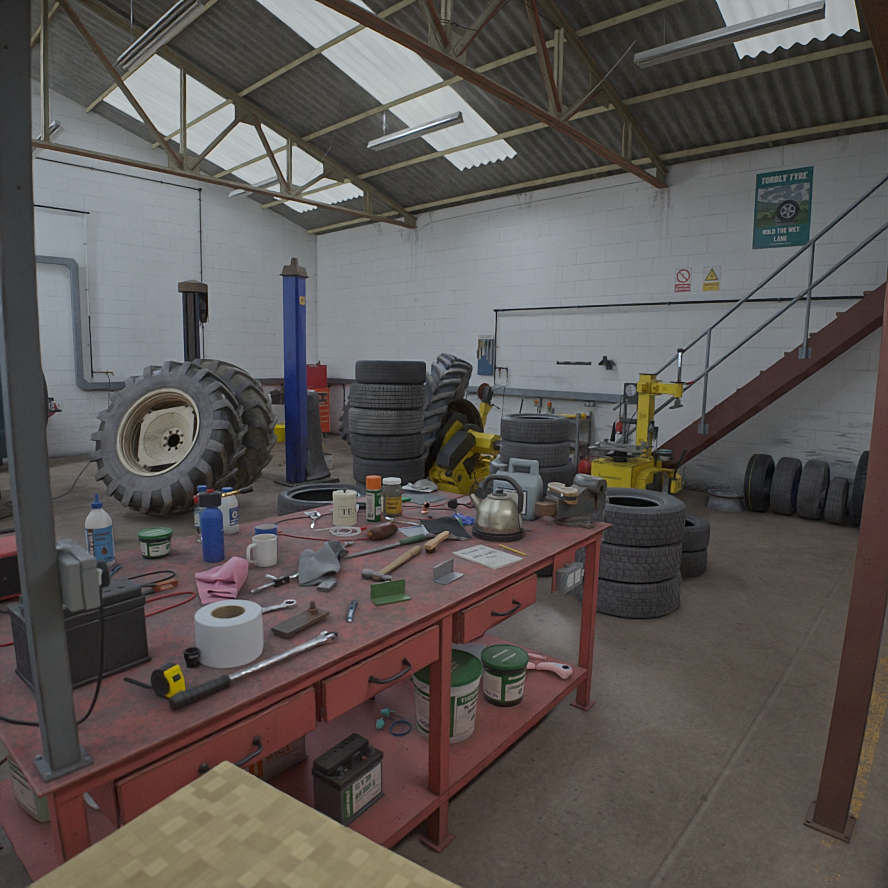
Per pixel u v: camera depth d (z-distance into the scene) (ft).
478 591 6.083
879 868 5.798
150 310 31.951
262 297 36.953
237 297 35.700
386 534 7.676
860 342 19.859
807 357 18.462
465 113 23.238
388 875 2.667
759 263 21.789
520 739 8.152
